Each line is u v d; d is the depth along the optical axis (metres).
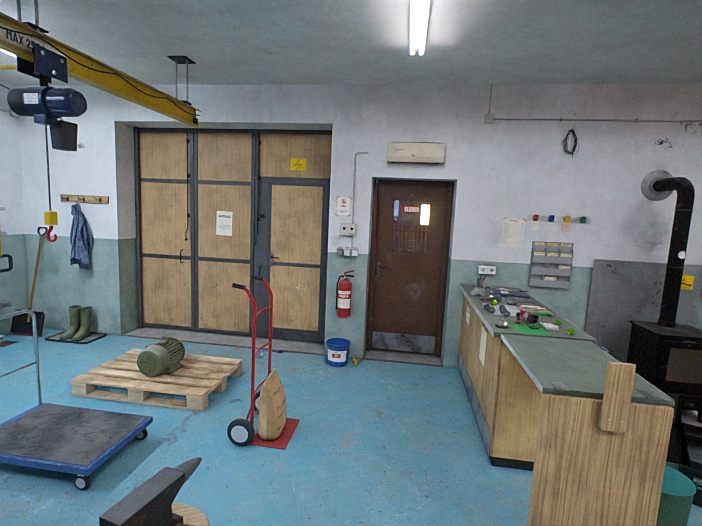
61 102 2.267
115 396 3.413
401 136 4.215
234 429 2.794
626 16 2.583
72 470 2.284
